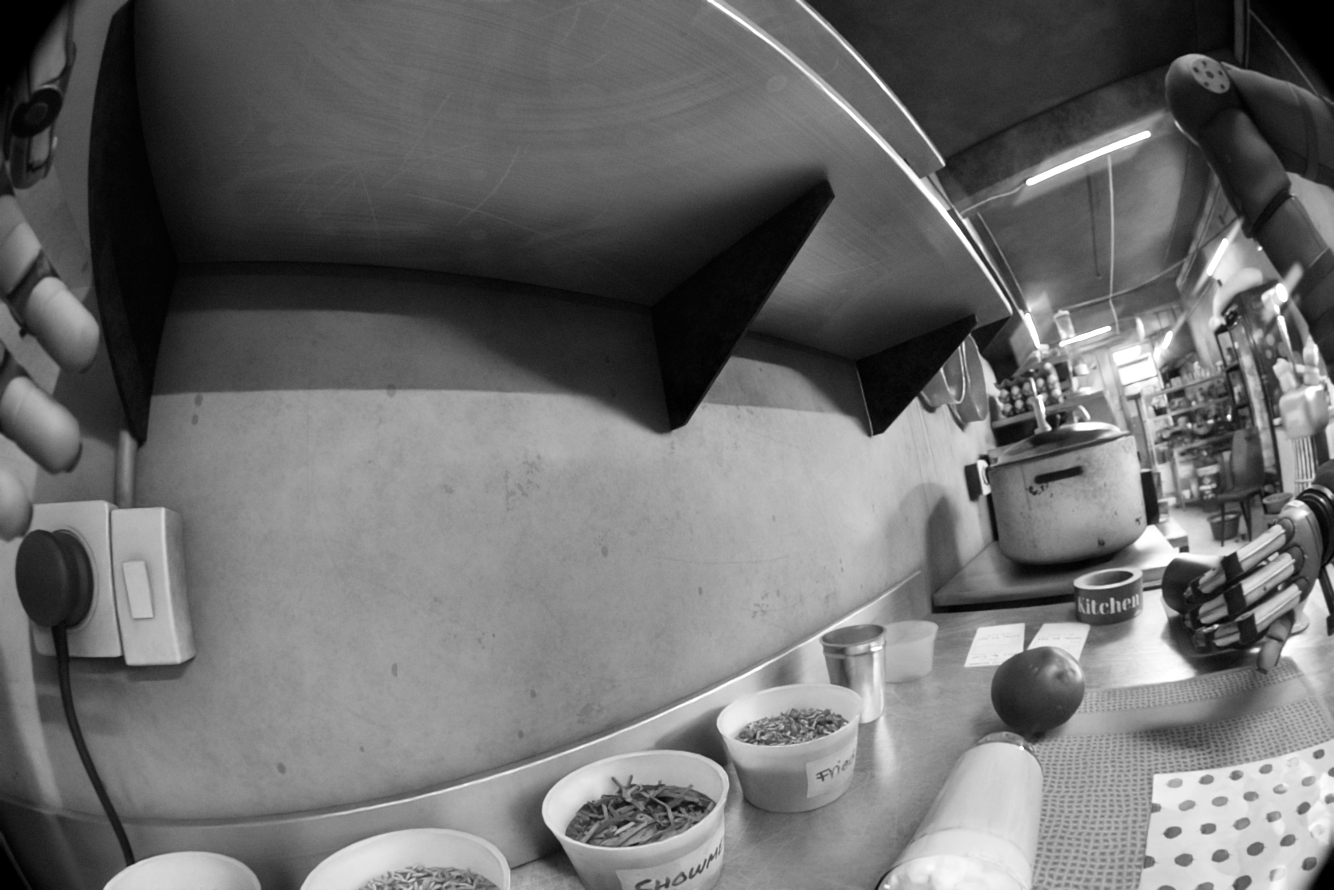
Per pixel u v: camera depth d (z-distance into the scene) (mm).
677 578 396
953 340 574
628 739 316
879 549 638
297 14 80
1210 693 155
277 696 189
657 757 291
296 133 142
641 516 386
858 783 288
